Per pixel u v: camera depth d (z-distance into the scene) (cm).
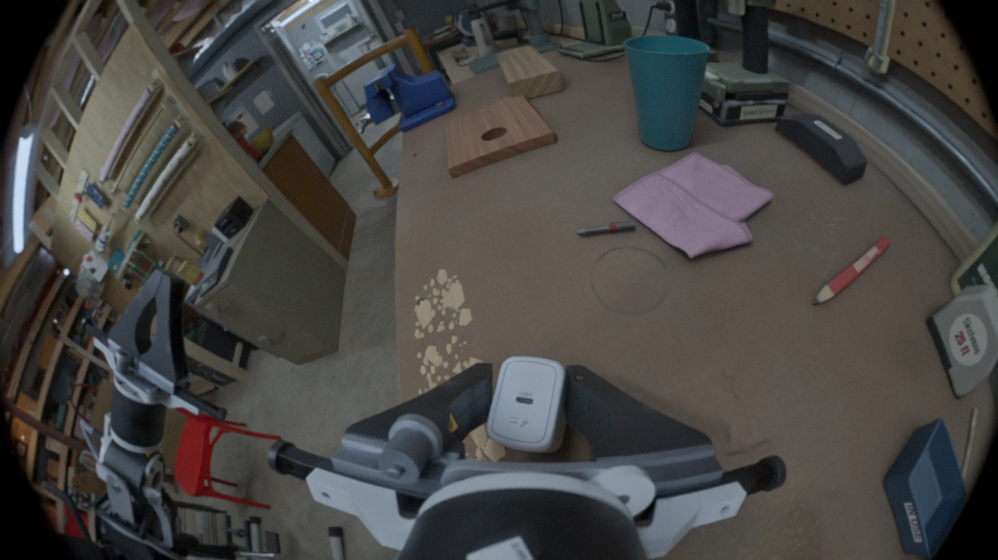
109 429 7.7
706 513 5.3
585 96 40.7
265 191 120.6
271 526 89.4
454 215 31.5
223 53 172.1
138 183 72.5
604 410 10.7
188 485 65.7
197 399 14.3
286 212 135.0
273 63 211.0
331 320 148.2
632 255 22.1
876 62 9.4
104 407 70.4
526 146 34.3
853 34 10.3
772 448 11.1
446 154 40.9
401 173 41.9
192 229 114.4
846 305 12.9
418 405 10.6
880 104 12.5
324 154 297.8
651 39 22.8
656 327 18.3
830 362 11.8
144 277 96.5
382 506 6.0
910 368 7.5
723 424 13.3
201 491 66.1
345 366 136.7
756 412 12.8
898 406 7.0
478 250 27.3
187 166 89.3
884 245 12.3
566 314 21.0
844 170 16.7
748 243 19.1
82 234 63.2
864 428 8.2
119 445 8.0
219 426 90.1
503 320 22.3
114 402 8.2
